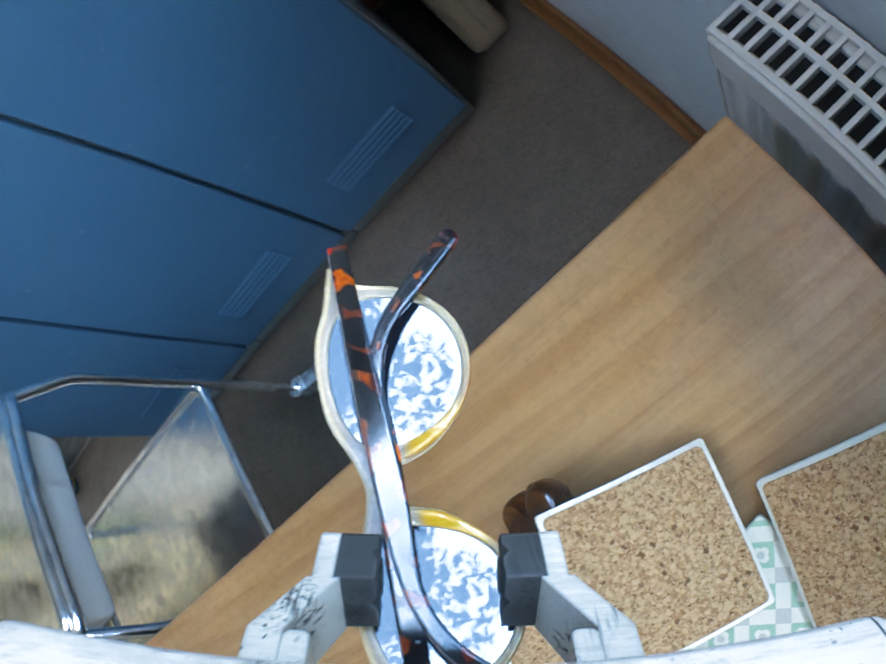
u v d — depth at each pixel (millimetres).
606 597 283
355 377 156
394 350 179
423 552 159
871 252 399
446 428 170
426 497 402
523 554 135
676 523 290
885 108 295
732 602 273
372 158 1203
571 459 354
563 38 1199
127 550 1206
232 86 883
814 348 289
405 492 143
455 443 395
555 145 1188
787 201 302
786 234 302
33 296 953
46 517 692
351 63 979
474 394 392
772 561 280
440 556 158
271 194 1124
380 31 976
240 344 1481
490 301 1231
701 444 302
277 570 467
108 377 925
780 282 302
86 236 934
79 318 1066
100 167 850
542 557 134
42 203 828
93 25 666
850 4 323
